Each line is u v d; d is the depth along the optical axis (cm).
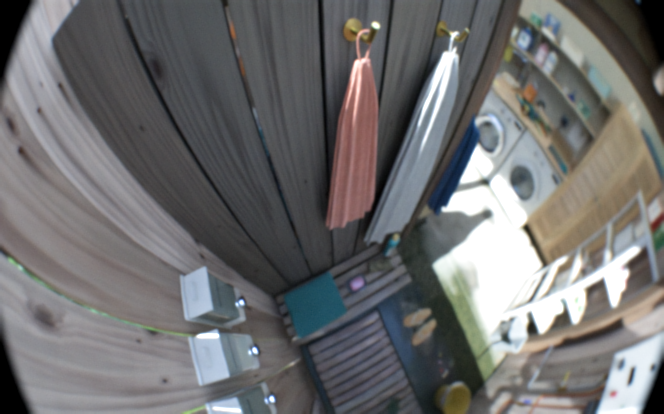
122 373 12.1
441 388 118.0
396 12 30.1
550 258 149.8
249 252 70.4
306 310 111.9
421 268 168.3
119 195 22.8
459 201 201.2
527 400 57.2
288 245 80.4
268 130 39.4
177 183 35.7
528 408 54.5
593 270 66.8
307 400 93.4
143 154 26.6
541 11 86.0
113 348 12.5
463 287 161.6
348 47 33.2
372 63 37.9
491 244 178.1
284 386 73.3
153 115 23.6
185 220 44.0
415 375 128.9
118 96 17.1
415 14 31.4
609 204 63.0
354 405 121.3
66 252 8.9
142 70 17.7
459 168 93.6
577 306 63.6
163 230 36.1
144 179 29.8
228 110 31.7
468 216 193.1
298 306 112.6
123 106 18.7
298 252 89.6
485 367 125.3
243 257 71.0
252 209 54.7
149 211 32.1
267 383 59.3
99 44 9.7
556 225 137.5
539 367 71.3
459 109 64.3
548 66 105.7
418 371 130.1
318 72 34.8
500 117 165.0
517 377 88.1
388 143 61.4
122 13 10.1
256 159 43.2
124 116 19.8
